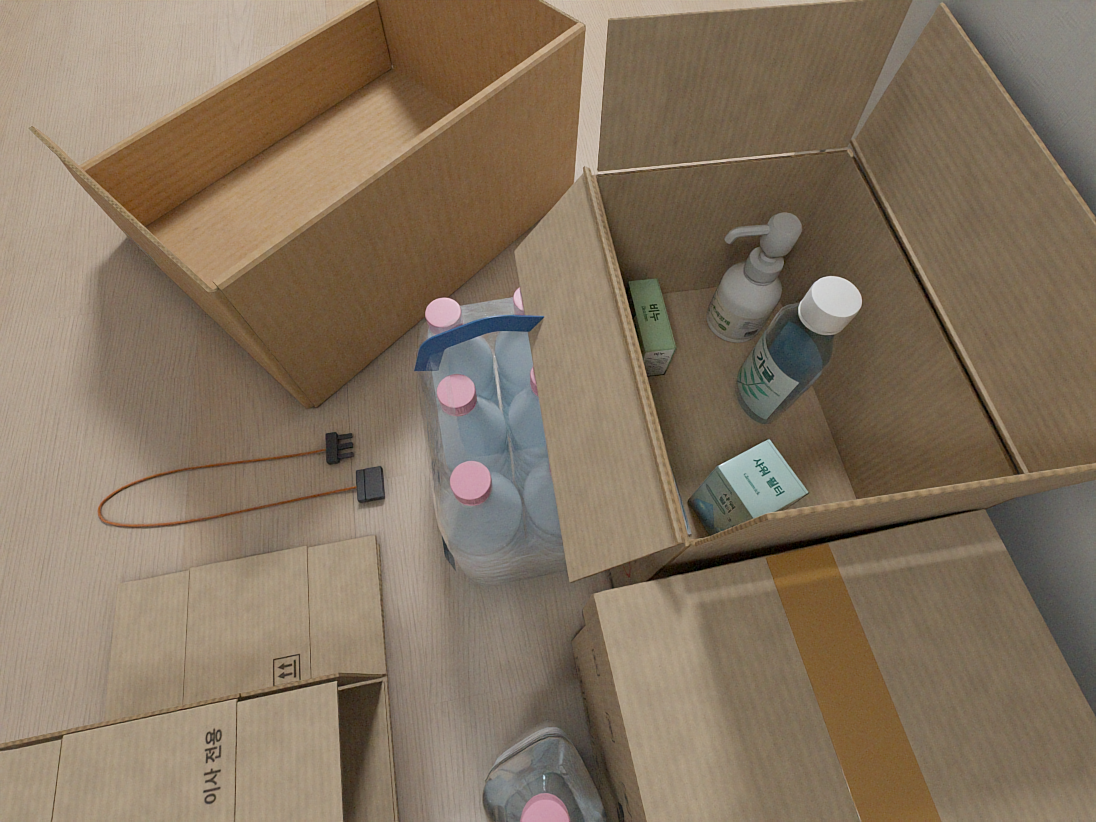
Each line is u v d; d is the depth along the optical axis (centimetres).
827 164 56.1
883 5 45.0
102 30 124.2
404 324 91.7
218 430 86.6
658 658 38.9
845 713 37.6
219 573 76.4
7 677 72.4
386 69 118.9
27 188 105.6
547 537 62.1
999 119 39.7
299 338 75.2
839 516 32.1
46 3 127.7
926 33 44.8
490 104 75.0
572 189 53.7
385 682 71.3
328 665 72.0
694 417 64.6
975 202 42.3
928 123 45.6
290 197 105.1
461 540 57.0
